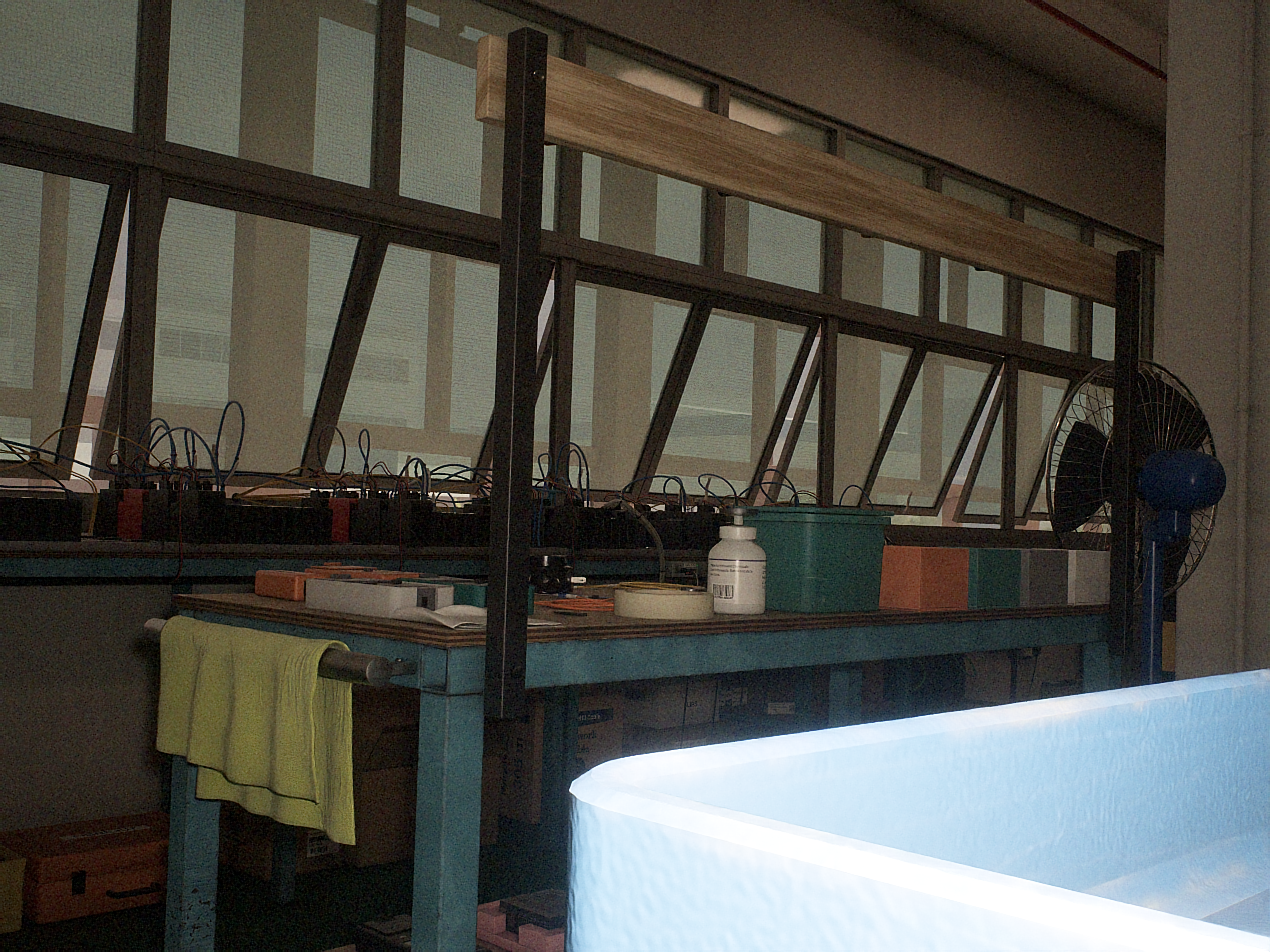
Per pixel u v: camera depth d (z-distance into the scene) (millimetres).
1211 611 2609
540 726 3907
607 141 1187
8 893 2747
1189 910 149
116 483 3180
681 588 1635
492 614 1085
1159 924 59
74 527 2725
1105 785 143
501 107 1103
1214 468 2090
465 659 1084
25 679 3214
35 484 4658
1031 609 1711
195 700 1244
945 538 6078
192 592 3512
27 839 2948
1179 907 149
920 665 4864
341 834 1119
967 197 7169
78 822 3128
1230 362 2606
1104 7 5741
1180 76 2705
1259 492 2554
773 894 74
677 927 79
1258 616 2545
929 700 4817
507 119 1101
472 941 1088
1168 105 2725
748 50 5081
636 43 4701
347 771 1121
